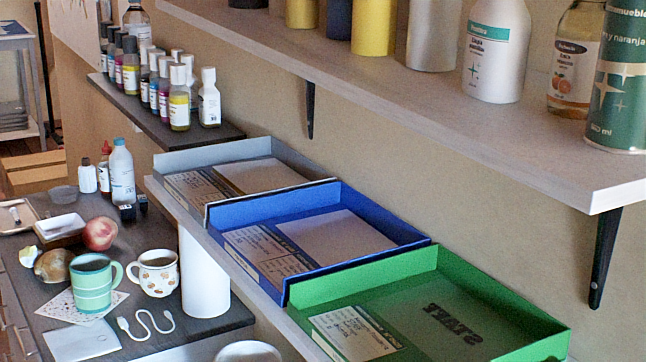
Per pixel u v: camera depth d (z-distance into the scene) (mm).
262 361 1538
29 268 1836
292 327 893
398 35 976
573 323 846
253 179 1284
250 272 995
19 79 5079
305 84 1264
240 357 1538
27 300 1702
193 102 1651
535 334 879
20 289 1745
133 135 2282
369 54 857
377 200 1155
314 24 999
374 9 837
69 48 2835
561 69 646
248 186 1252
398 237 1093
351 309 925
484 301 949
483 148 595
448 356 841
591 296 808
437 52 790
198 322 1638
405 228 1073
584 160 564
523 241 891
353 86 745
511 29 665
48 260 1772
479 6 687
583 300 826
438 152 1002
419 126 663
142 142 2212
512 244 909
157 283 1680
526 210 877
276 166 1352
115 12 2214
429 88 740
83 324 1612
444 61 796
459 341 869
